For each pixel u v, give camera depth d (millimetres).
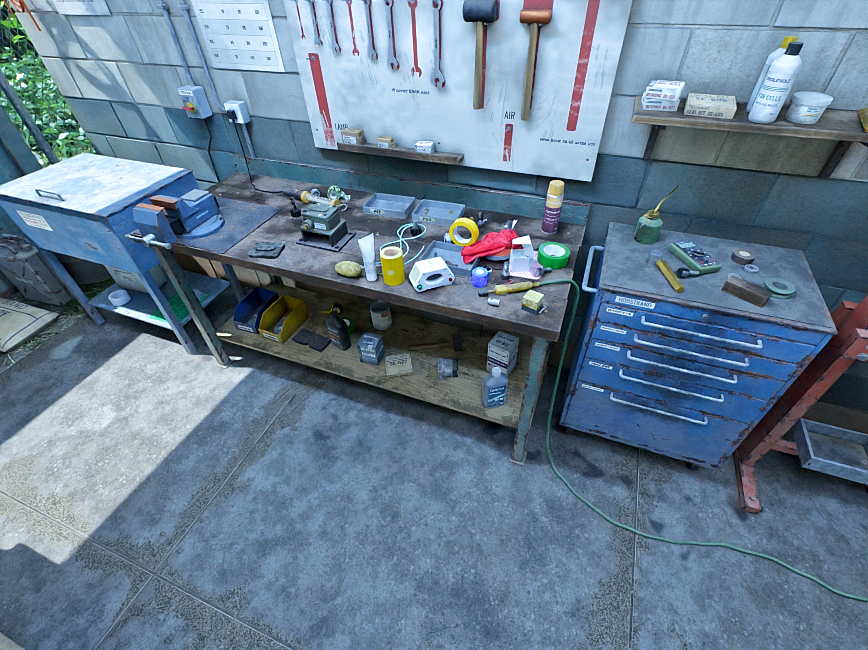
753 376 1410
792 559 1630
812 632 1462
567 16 1330
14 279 2849
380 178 2000
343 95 1774
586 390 1742
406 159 1902
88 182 2175
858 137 1132
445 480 1908
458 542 1712
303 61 1741
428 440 2061
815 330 1234
